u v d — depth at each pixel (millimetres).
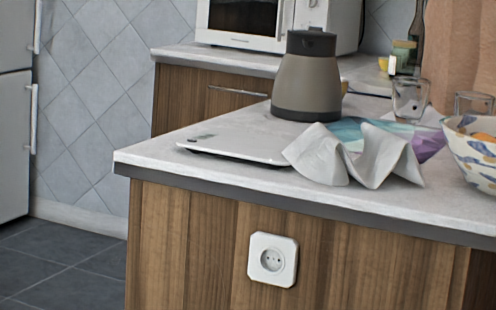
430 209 1376
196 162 1540
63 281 3325
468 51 2129
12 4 3571
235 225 1510
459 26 2113
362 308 1443
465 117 1606
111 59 3692
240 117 1940
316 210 1431
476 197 1464
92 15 3693
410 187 1494
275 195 1455
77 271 3436
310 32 1942
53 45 3800
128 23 3629
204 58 2833
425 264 1386
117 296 3240
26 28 3686
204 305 1564
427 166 1647
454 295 1375
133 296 1623
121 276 3430
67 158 3874
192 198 1535
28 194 3903
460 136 1440
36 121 3767
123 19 3635
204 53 2887
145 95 3656
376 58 3137
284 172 1523
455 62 2125
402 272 1404
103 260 3576
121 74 3685
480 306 1609
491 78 2149
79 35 3737
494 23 2120
